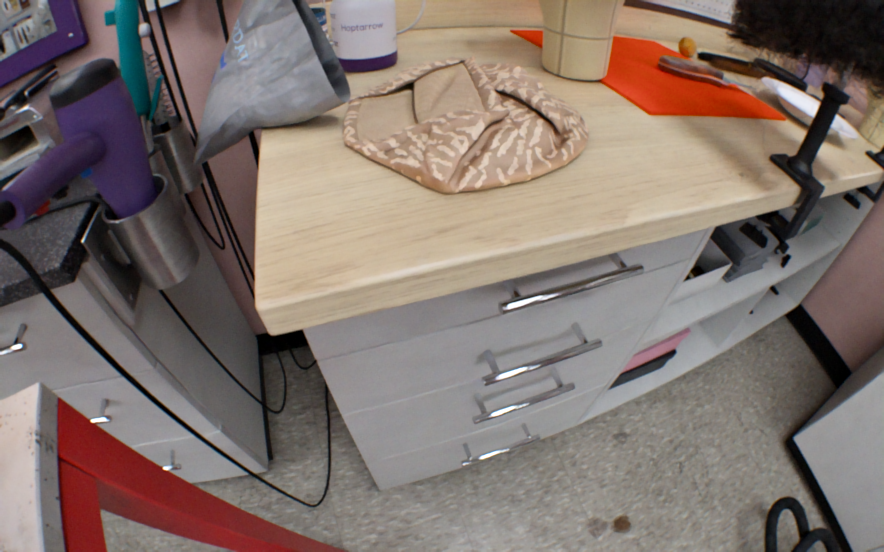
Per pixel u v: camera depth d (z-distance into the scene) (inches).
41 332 14.36
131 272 17.50
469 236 9.96
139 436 23.86
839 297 38.80
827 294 40.99
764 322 44.47
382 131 13.63
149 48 20.01
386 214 10.56
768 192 12.16
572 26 15.97
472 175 11.11
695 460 36.47
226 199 31.04
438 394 21.00
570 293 14.16
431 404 21.73
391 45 18.11
